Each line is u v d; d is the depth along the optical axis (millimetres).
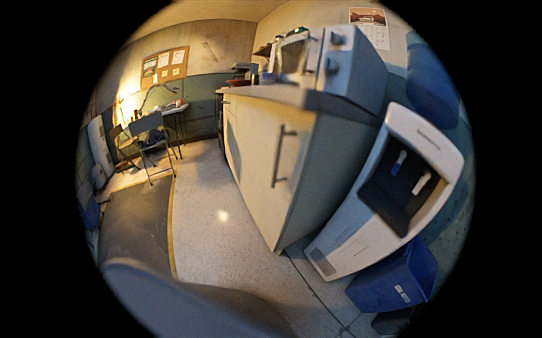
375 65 209
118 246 298
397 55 180
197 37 797
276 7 538
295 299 503
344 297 478
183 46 781
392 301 171
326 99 187
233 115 736
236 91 463
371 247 328
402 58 166
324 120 220
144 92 873
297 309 444
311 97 171
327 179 382
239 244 780
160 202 873
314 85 308
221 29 879
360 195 356
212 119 1923
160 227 687
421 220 167
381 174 363
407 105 294
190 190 1087
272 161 389
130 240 439
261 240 834
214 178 1288
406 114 171
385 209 287
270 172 419
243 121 567
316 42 223
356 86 236
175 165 1360
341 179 458
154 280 62
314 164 291
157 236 616
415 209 235
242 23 925
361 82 234
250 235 853
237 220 938
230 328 51
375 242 314
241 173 811
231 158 1056
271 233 555
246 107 497
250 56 1488
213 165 1474
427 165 185
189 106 1553
